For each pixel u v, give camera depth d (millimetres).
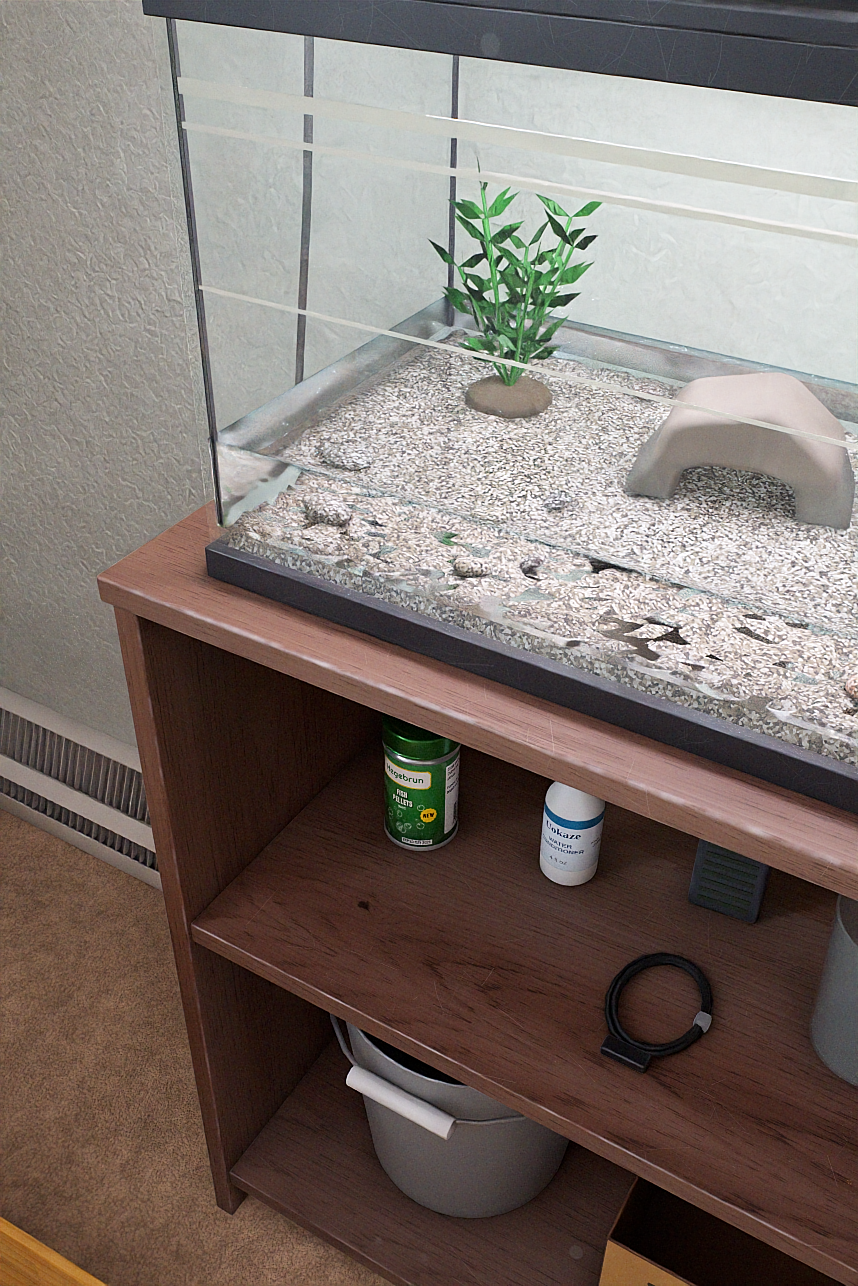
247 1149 1099
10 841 1502
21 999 1313
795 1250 706
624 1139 750
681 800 561
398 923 887
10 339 1184
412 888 915
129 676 754
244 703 855
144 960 1357
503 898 907
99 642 1372
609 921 891
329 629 667
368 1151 1098
